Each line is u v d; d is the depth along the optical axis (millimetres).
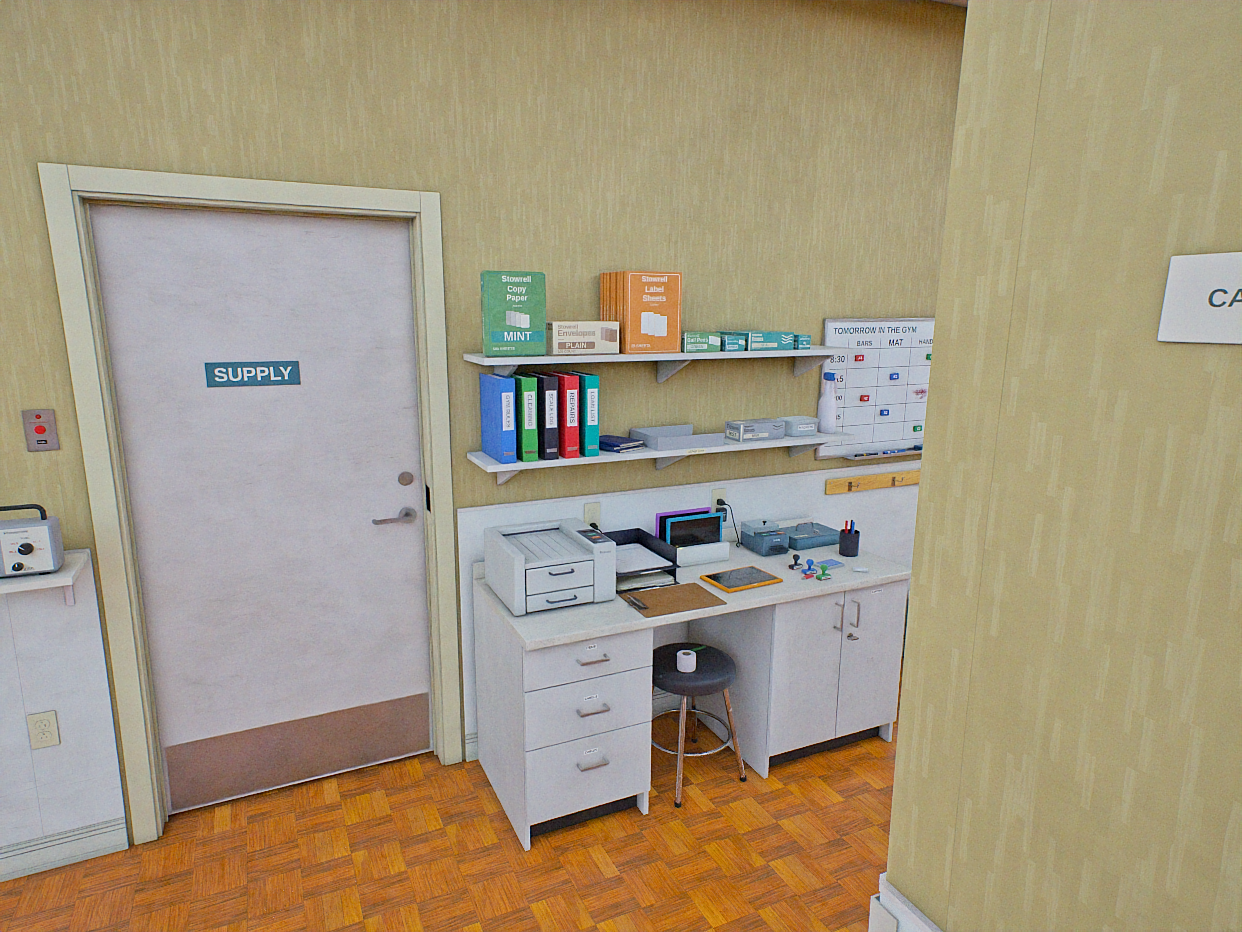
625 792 2688
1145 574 701
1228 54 617
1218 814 668
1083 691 764
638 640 2589
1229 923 670
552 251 2841
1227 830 664
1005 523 824
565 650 2478
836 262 3387
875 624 3045
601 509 3126
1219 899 675
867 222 3414
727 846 2611
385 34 2478
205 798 2796
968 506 864
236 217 2486
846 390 3535
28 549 2152
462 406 2811
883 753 3155
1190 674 676
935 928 962
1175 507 674
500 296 2542
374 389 2763
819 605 2902
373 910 2340
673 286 2801
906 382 3678
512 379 2600
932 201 3544
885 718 3173
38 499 2333
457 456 2839
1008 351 804
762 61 3050
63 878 2486
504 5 2610
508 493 2952
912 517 3875
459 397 2800
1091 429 733
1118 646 729
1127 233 691
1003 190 795
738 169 3097
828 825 2721
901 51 3313
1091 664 754
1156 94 663
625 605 2670
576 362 2676
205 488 2599
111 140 2240
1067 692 779
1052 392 765
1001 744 854
